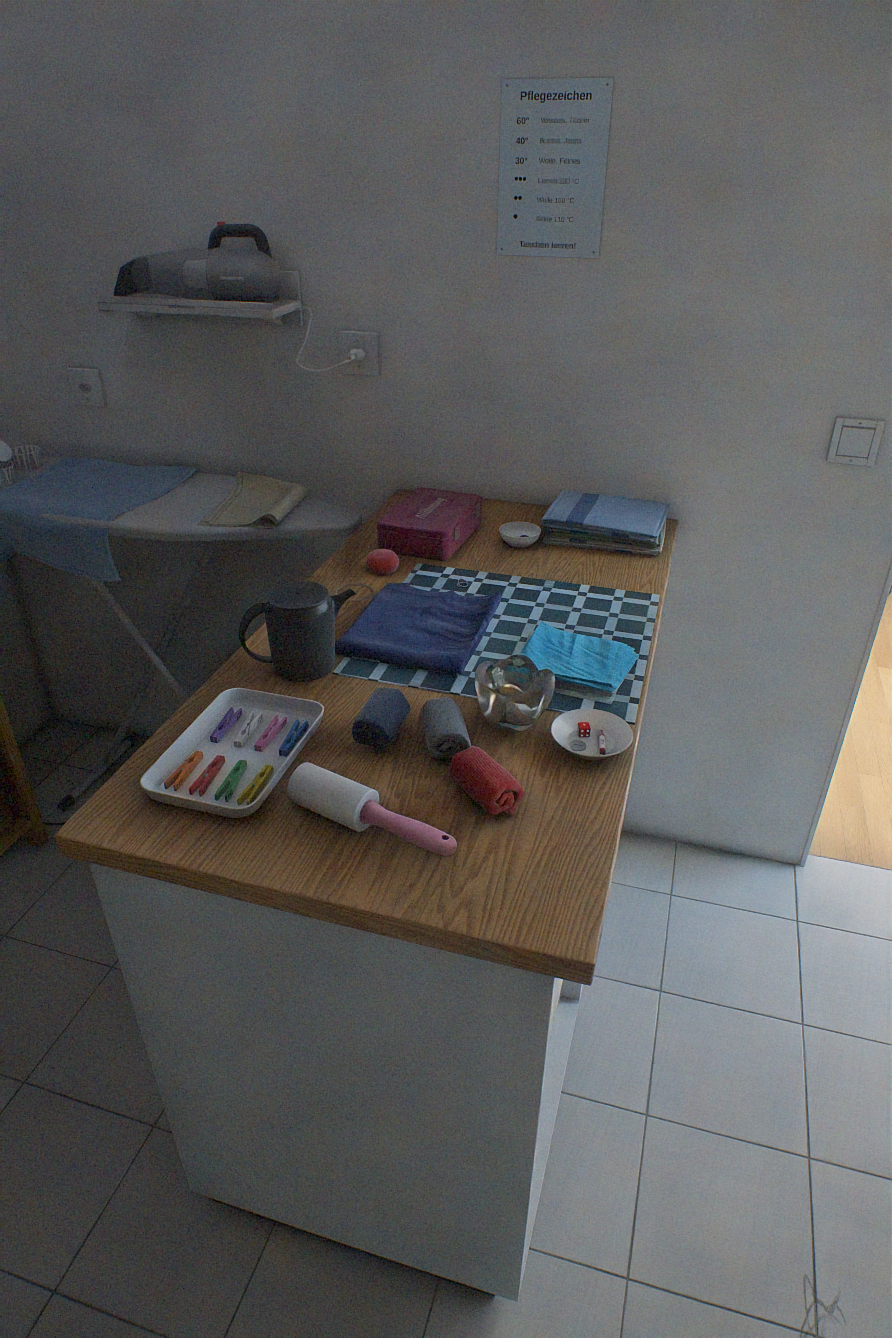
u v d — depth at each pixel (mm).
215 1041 1180
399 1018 1026
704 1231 1466
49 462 2176
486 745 1157
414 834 960
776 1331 1336
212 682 1291
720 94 1444
